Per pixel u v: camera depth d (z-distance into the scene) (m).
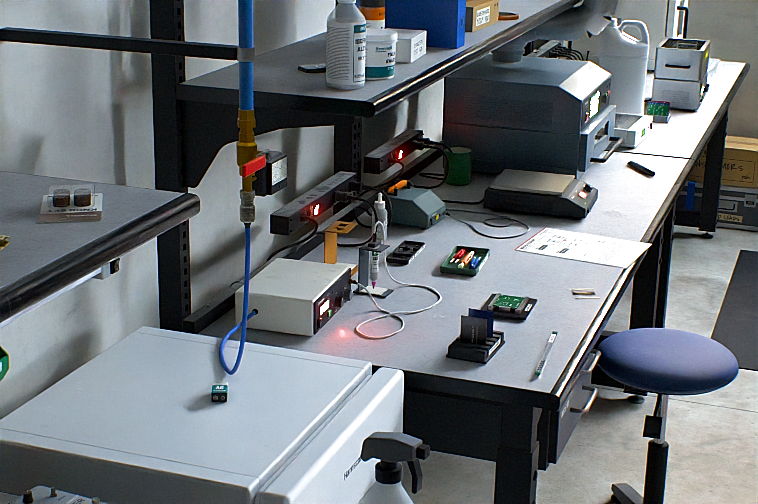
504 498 2.609
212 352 2.449
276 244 3.388
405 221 3.367
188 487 1.986
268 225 3.325
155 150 2.540
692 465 3.862
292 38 3.324
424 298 2.871
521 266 3.095
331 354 2.557
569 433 2.853
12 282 1.404
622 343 3.277
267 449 2.075
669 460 3.890
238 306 2.653
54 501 1.895
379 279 2.986
